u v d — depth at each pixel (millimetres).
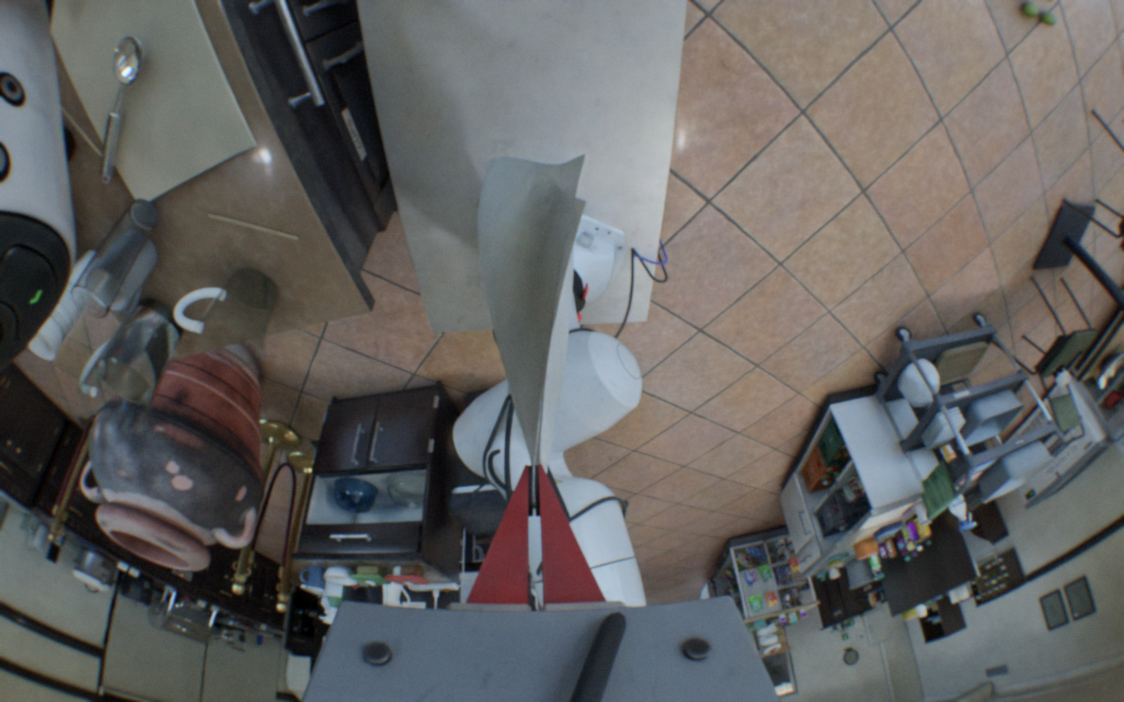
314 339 1811
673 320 1881
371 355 1912
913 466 1892
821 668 6144
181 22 275
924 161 1301
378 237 1477
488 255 333
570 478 479
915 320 1976
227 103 359
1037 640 2898
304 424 2280
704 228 1544
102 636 2138
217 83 339
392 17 461
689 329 1927
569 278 306
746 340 2005
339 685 74
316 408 2176
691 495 3264
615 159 652
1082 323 2126
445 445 1982
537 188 289
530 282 255
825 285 1772
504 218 323
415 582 1528
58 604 1816
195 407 1356
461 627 95
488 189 393
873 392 2343
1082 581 2410
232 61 330
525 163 323
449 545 1782
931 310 1925
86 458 2224
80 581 2141
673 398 2298
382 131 584
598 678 76
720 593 4796
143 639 2575
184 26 280
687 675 82
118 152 357
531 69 540
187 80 325
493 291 305
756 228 1549
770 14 973
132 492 1110
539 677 83
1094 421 2272
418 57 510
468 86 550
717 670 82
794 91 1152
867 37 985
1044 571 3076
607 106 587
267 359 1878
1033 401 2986
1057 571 2864
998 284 1793
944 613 4735
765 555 4009
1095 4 554
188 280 528
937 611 5255
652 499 3246
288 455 2507
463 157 632
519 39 506
